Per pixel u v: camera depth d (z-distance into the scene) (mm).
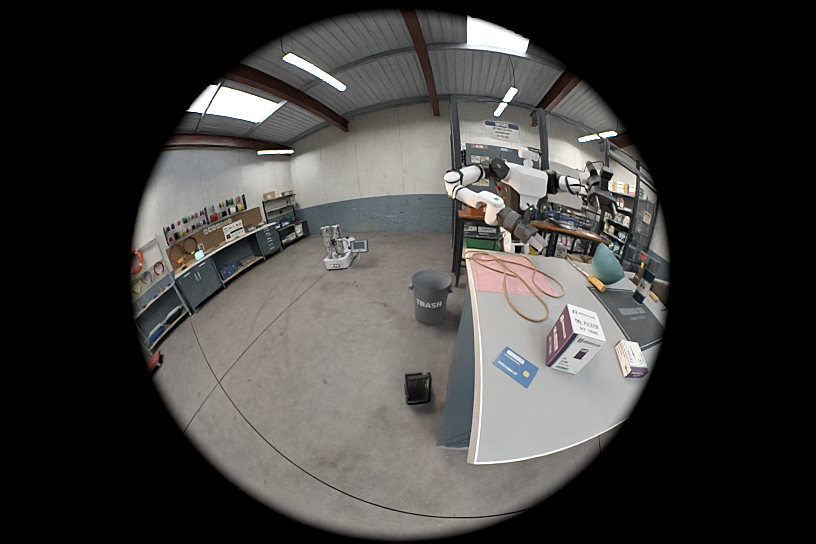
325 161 3798
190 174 1136
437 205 3776
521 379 200
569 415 105
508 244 895
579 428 74
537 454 80
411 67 1317
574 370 161
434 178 3454
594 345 128
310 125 2927
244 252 3224
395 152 3328
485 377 224
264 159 3060
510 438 121
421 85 1831
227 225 2495
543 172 578
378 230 4550
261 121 1801
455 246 2142
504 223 539
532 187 628
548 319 300
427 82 1466
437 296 1326
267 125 2152
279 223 4051
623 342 124
